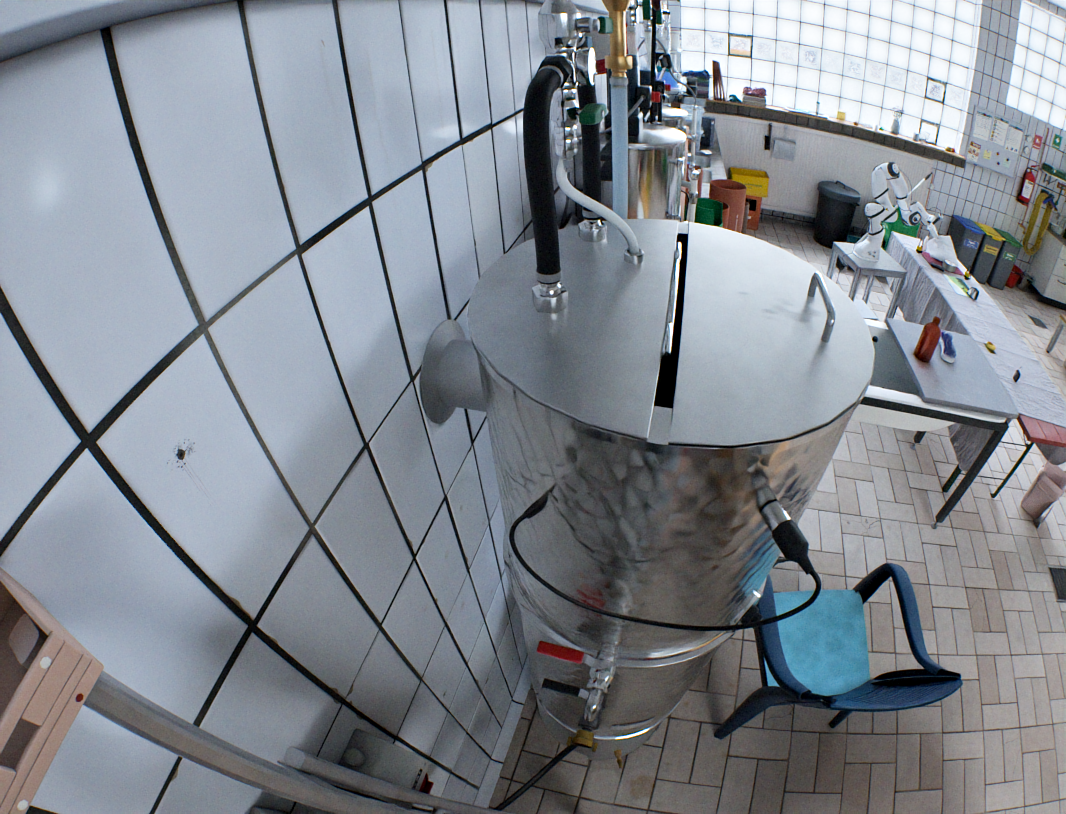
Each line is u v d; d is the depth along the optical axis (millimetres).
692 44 4036
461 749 1140
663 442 392
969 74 2929
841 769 1298
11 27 91
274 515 430
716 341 480
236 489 379
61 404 216
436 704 916
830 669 1281
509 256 649
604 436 409
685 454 391
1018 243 3412
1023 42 2364
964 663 1448
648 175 1011
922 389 1635
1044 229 3337
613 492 457
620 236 678
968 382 1640
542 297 524
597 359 470
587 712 644
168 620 306
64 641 153
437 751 958
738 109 4147
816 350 460
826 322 459
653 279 580
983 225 3681
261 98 316
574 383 447
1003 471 2157
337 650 553
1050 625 1403
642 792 1395
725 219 2238
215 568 358
